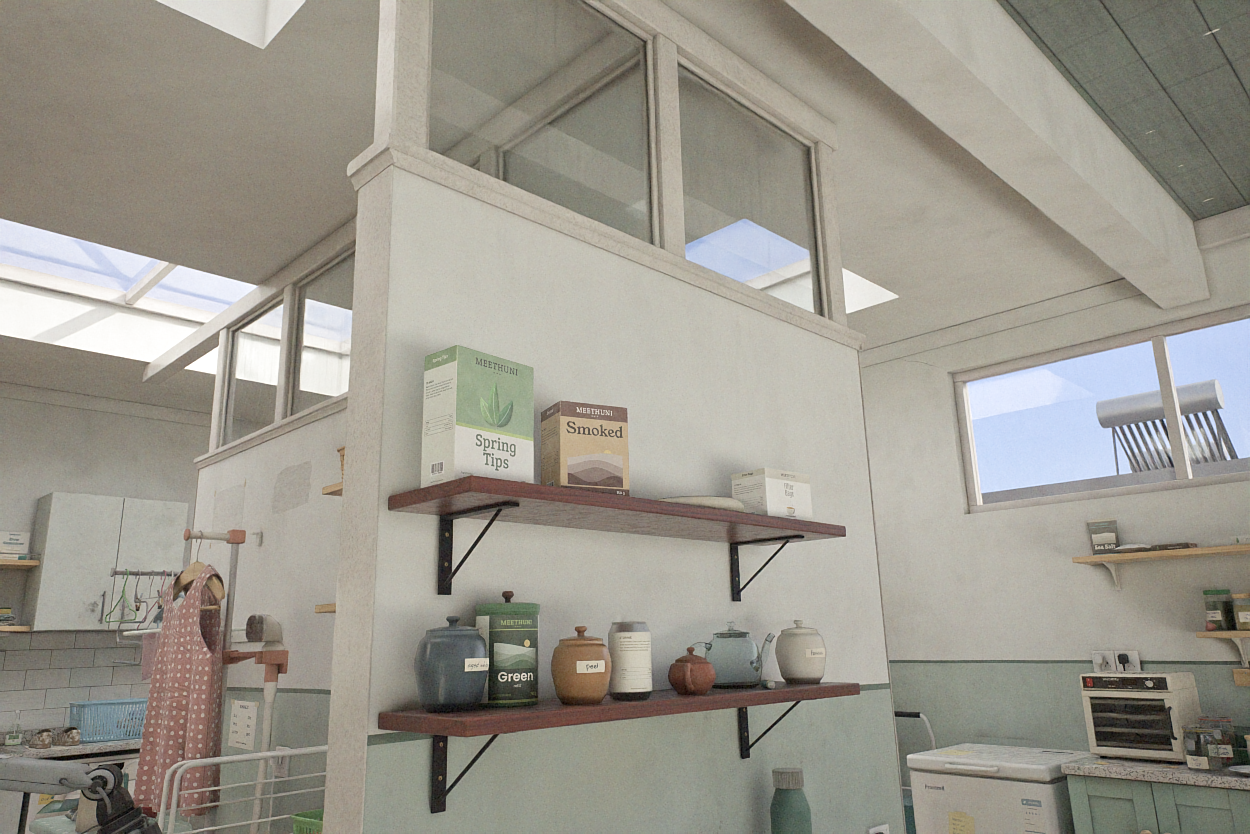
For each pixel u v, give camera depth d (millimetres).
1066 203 2724
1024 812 3194
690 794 1604
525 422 1319
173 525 4952
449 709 1165
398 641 1254
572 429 1371
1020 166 2501
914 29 1927
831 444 2179
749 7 2074
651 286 1804
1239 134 2970
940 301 3923
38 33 2114
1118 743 3201
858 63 2286
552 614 1459
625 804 1491
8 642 4572
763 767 1761
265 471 3174
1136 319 3721
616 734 1507
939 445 4255
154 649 2807
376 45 2173
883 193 2955
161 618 3410
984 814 3291
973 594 4028
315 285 3580
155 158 2645
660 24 2021
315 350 5111
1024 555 3895
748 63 2266
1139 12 2373
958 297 3882
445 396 1240
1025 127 2310
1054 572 3796
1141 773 2939
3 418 4751
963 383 4289
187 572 2543
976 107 2216
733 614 1787
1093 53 2531
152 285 4208
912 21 1902
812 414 2143
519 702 1248
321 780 2540
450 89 2348
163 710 2378
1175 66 2604
